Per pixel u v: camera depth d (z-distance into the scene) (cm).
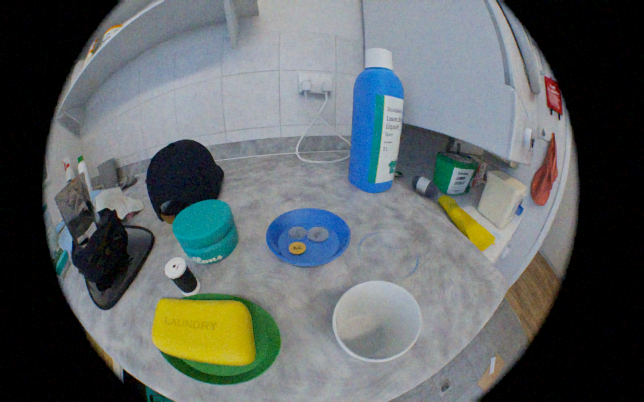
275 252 16.8
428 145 71.3
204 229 15.7
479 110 15.7
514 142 10.6
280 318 12.0
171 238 19.4
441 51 18.2
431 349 7.1
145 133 42.2
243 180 38.6
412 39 23.8
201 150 26.1
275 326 10.0
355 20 39.8
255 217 25.7
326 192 33.2
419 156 73.1
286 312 12.6
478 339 34.6
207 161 26.6
